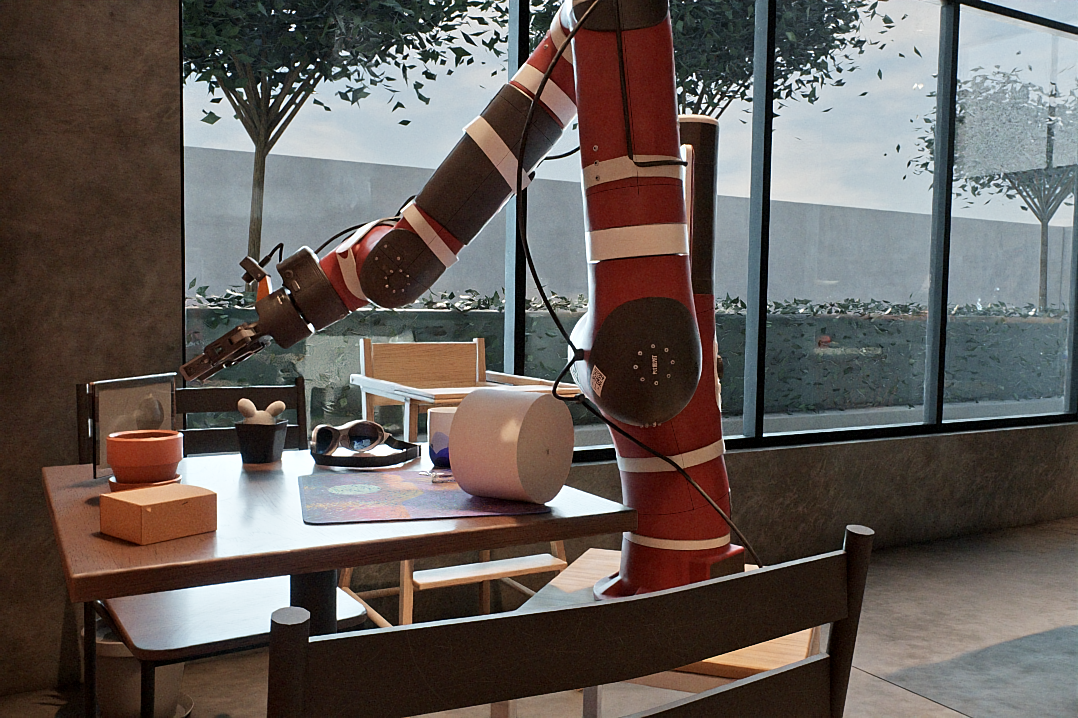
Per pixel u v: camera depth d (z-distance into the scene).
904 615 3.032
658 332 0.949
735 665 0.997
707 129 1.146
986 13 4.127
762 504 3.535
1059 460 4.462
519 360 3.053
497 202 1.138
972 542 4.005
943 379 4.105
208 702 2.297
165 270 2.442
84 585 0.816
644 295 0.944
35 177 2.282
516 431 1.067
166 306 2.449
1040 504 4.409
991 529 4.237
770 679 0.653
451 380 2.654
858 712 2.296
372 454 1.481
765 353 3.581
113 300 2.386
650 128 0.939
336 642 0.488
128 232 2.393
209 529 0.968
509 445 1.067
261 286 1.265
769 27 3.486
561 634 0.540
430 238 1.124
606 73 0.941
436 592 2.888
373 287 1.149
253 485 1.217
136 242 2.404
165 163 2.426
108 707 2.112
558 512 1.085
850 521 3.778
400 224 1.136
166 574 0.849
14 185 2.262
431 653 0.509
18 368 2.291
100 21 2.330
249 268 1.259
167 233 2.439
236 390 1.894
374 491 1.179
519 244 3.026
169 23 2.409
